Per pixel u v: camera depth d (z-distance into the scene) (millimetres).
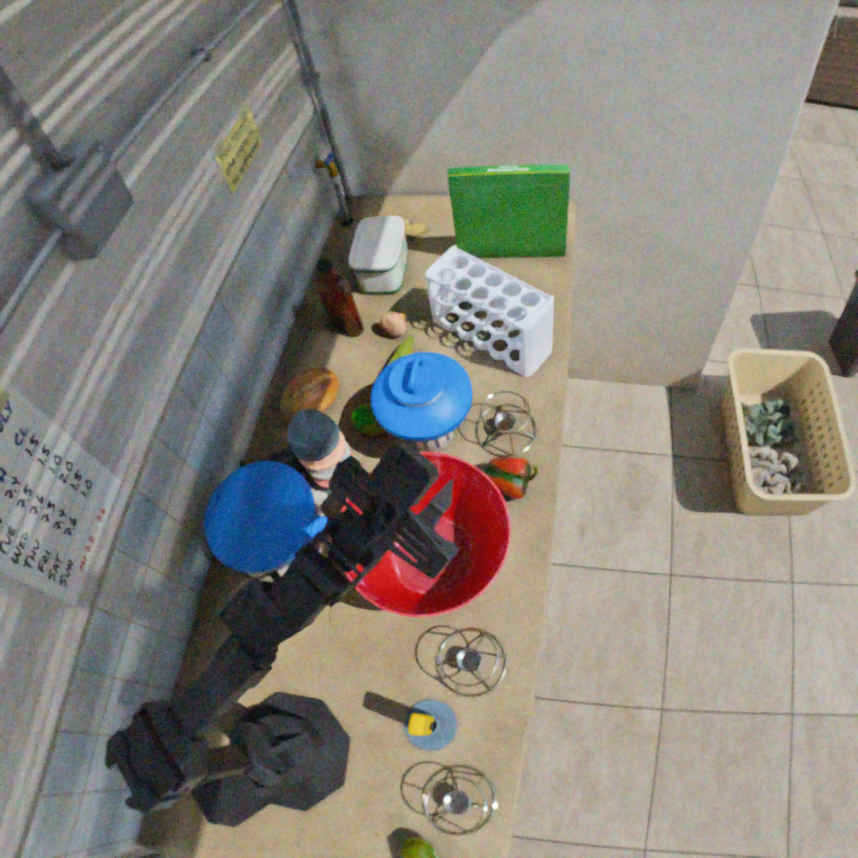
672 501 1962
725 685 1618
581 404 2207
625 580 1849
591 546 1926
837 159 2798
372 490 579
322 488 1153
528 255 1406
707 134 1241
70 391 725
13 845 592
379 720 926
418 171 1536
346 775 881
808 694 1547
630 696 1656
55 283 672
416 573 1049
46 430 682
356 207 1598
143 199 822
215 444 1106
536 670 938
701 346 1941
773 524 1857
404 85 1300
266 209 1199
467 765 870
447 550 570
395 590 1014
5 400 607
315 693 962
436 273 1205
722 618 1729
